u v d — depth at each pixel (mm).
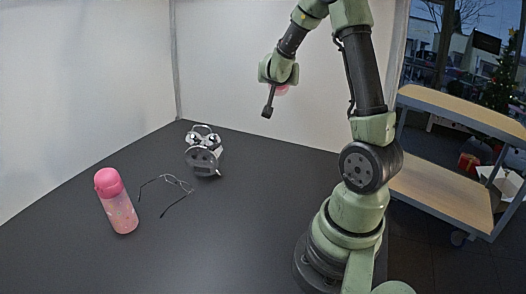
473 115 951
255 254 463
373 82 259
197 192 641
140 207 561
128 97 826
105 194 411
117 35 691
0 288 221
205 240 488
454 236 1186
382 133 259
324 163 809
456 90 2867
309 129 888
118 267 385
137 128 909
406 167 1593
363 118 263
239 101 967
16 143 423
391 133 265
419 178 1457
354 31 249
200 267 422
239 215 569
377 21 616
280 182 703
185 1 854
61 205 511
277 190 667
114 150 812
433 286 948
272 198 634
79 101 621
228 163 789
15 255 313
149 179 678
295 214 579
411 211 1546
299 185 691
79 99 619
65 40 507
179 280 387
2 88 350
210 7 825
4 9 281
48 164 541
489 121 890
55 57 493
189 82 1036
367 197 288
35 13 378
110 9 622
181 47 969
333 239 323
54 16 441
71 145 621
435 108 1005
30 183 479
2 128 371
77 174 658
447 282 947
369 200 289
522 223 1199
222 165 776
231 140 946
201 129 1036
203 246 472
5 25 303
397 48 625
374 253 305
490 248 1080
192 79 1021
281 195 647
